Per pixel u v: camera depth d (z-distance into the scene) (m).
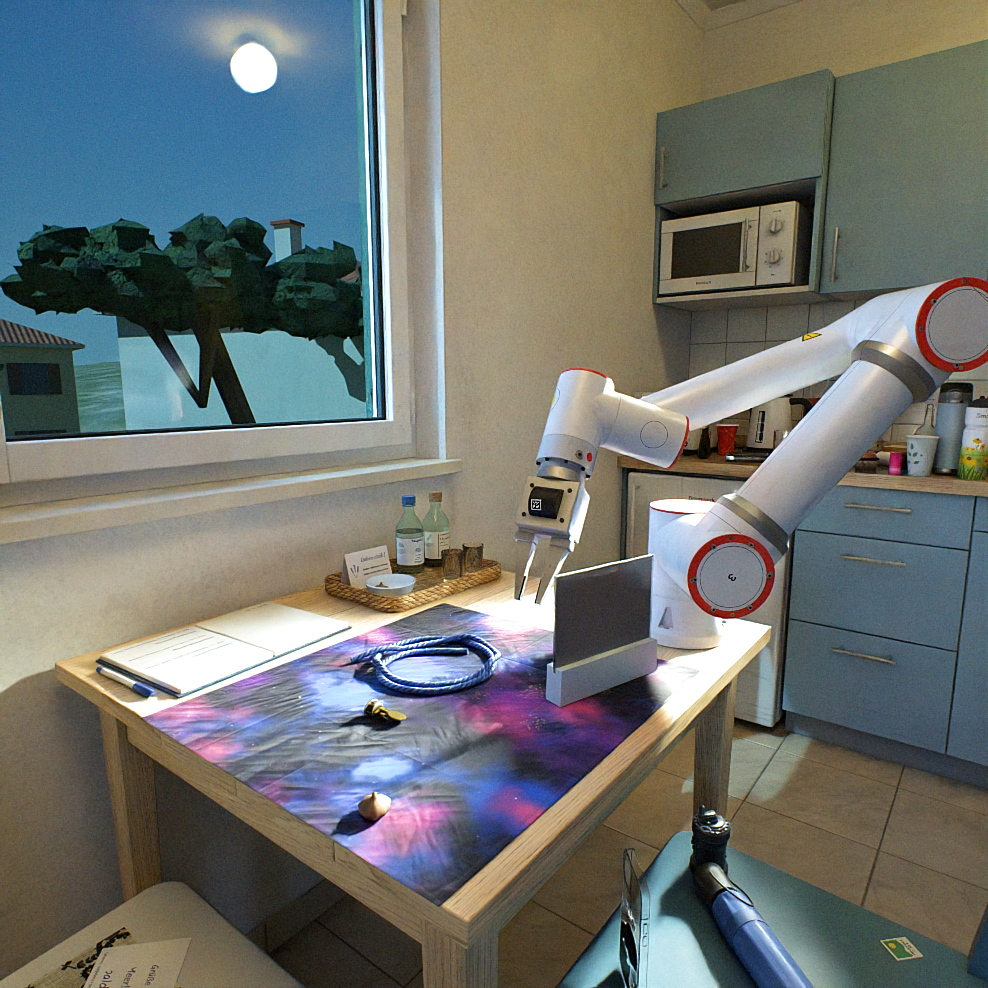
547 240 1.922
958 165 1.938
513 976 1.327
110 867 1.111
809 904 0.909
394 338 1.598
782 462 0.901
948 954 0.830
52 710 1.017
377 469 1.479
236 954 0.830
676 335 2.696
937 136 1.958
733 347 2.703
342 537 1.432
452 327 1.641
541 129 1.847
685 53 2.507
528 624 1.147
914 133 1.991
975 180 1.919
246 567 1.256
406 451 1.698
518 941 1.410
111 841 1.108
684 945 0.842
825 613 2.075
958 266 1.968
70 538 1.014
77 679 0.945
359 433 1.542
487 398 1.776
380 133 1.528
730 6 2.503
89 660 1.001
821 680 2.108
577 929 1.441
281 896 1.398
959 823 1.786
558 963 1.356
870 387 0.873
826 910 0.899
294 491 1.290
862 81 2.052
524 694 0.886
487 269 1.724
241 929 1.328
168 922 0.880
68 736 1.039
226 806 0.839
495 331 1.775
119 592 1.078
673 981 0.792
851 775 2.005
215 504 1.163
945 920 1.463
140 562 1.100
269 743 0.766
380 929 1.442
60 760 1.033
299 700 0.870
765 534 0.882
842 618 2.047
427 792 0.674
